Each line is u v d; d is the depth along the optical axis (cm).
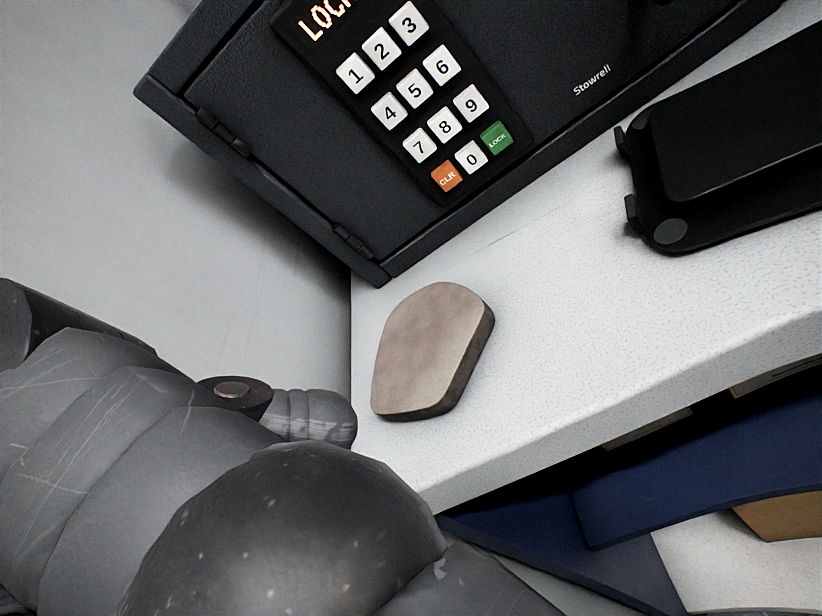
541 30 29.0
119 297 27.6
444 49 28.3
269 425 8.3
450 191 35.5
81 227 28.0
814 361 48.9
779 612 76.7
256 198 44.7
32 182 27.0
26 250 24.6
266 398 8.4
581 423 24.4
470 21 28.4
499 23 28.6
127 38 41.7
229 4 26.7
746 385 50.7
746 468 48.5
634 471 55.5
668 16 29.0
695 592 72.9
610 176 31.3
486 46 29.4
